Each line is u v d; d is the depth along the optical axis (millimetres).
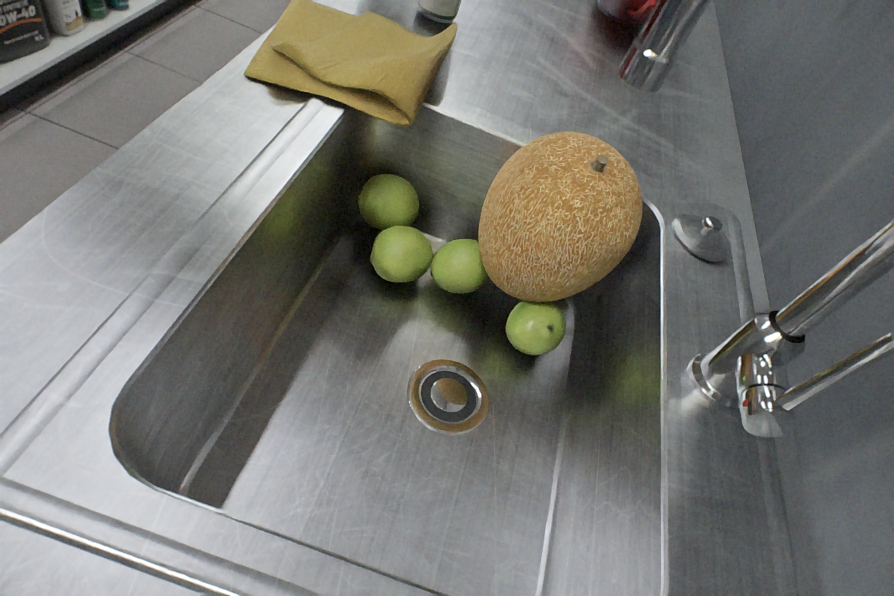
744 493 408
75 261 373
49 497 282
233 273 424
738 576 365
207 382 445
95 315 353
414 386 584
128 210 411
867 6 613
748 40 910
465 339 643
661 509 383
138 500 293
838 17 663
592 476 499
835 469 414
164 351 359
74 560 272
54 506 280
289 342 575
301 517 473
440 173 664
